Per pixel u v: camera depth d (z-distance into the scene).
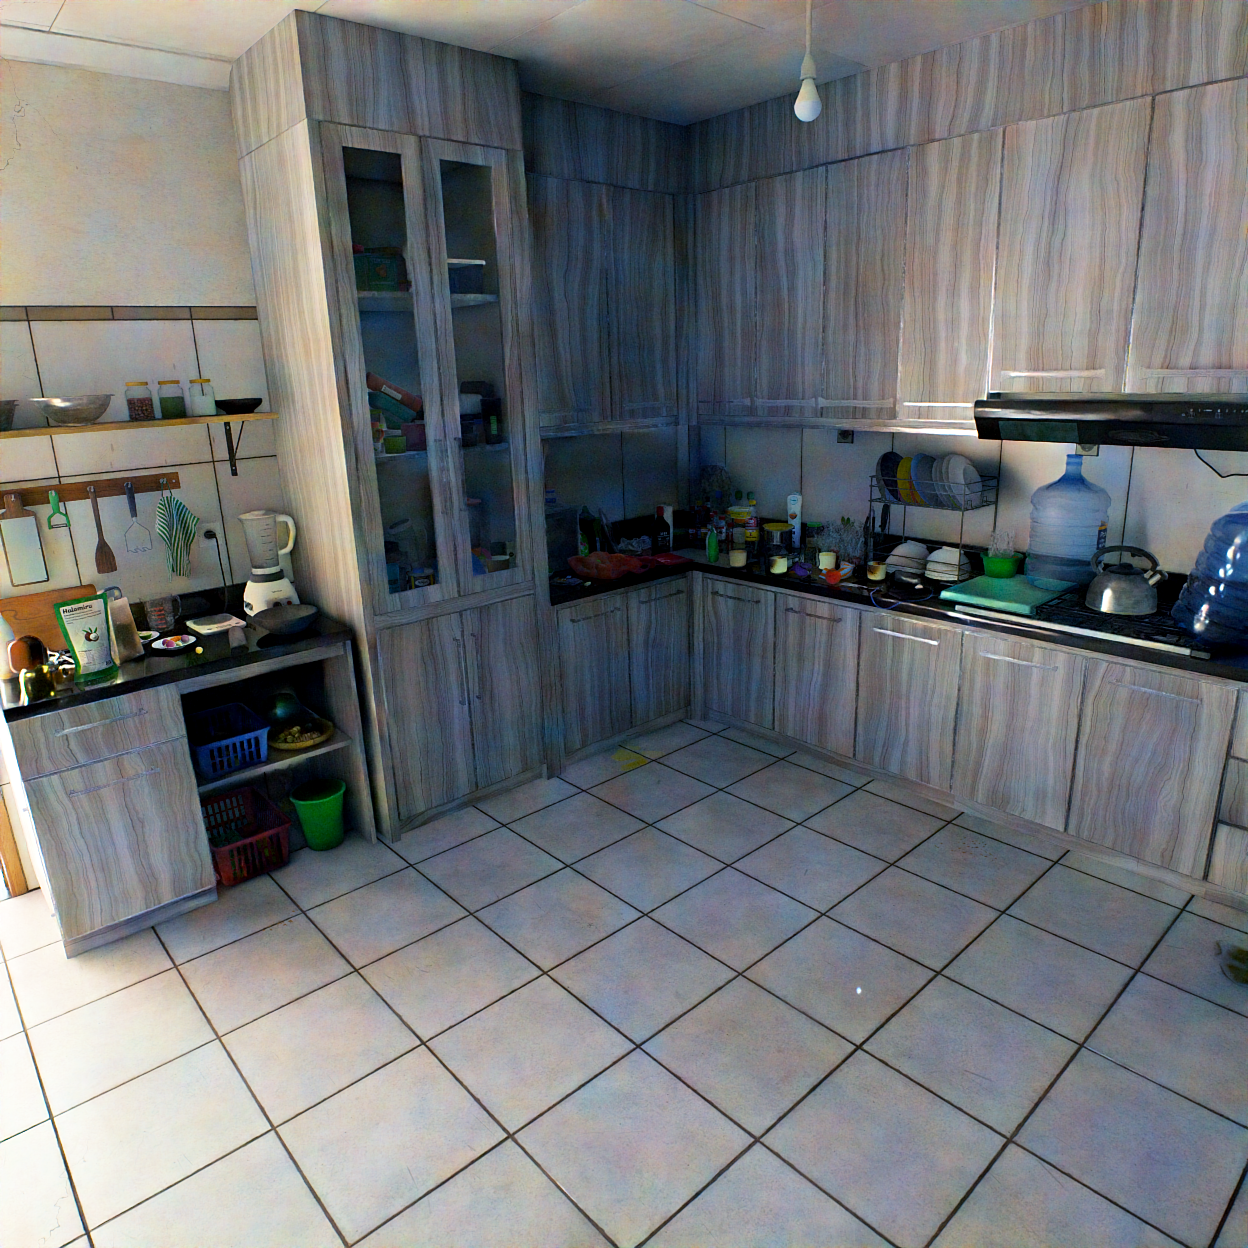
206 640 2.892
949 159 3.028
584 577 3.802
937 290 3.168
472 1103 2.045
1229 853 2.583
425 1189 1.824
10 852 2.897
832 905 2.760
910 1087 2.044
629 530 4.548
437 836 3.261
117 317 2.834
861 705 3.506
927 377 3.271
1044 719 2.941
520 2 2.498
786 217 3.580
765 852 3.078
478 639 3.310
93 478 2.876
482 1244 1.700
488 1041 2.240
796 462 4.241
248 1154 1.916
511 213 3.062
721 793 3.517
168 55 2.729
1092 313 2.793
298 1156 1.910
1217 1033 2.154
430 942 2.646
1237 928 2.551
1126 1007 2.262
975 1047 2.156
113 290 2.810
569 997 2.393
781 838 3.165
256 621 2.892
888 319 3.339
